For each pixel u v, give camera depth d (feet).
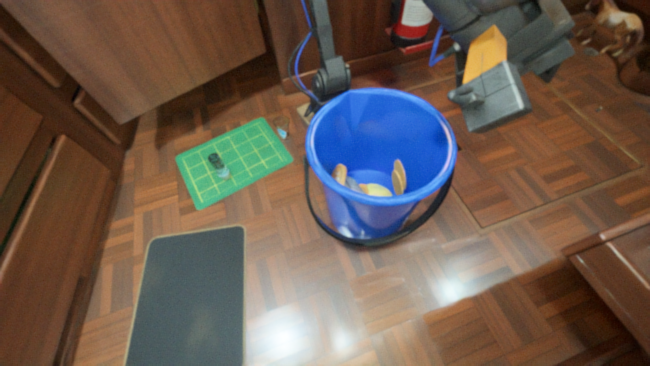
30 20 1.608
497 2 0.701
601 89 2.981
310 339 1.870
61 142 2.019
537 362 1.750
